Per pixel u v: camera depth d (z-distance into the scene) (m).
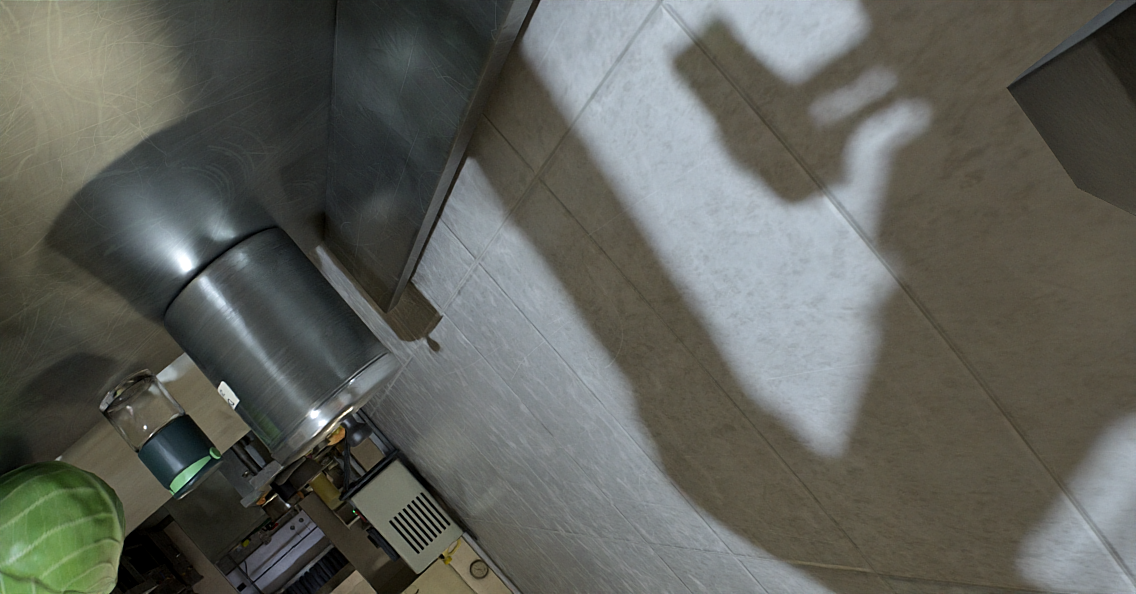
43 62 0.340
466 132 0.506
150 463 0.830
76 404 0.779
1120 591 0.360
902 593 0.531
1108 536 0.343
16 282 0.486
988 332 0.322
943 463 0.403
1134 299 0.259
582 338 0.654
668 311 0.516
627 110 0.407
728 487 0.635
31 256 0.475
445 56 0.438
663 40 0.352
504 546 1.848
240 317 0.733
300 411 0.736
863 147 0.308
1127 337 0.271
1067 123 0.061
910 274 0.335
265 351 0.734
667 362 0.567
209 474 0.873
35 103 0.360
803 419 0.480
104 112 0.410
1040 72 0.059
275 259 0.756
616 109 0.413
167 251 0.638
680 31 0.340
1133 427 0.294
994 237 0.289
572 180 0.496
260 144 0.601
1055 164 0.251
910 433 0.408
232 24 0.433
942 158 0.284
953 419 0.375
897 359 0.377
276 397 0.737
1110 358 0.283
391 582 12.269
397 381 1.437
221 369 0.745
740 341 0.475
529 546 1.575
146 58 0.399
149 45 0.391
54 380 0.678
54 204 0.447
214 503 8.522
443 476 1.819
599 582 1.292
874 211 0.326
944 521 0.437
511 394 0.927
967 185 0.283
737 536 0.692
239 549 13.631
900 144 0.294
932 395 0.375
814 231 0.362
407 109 0.524
